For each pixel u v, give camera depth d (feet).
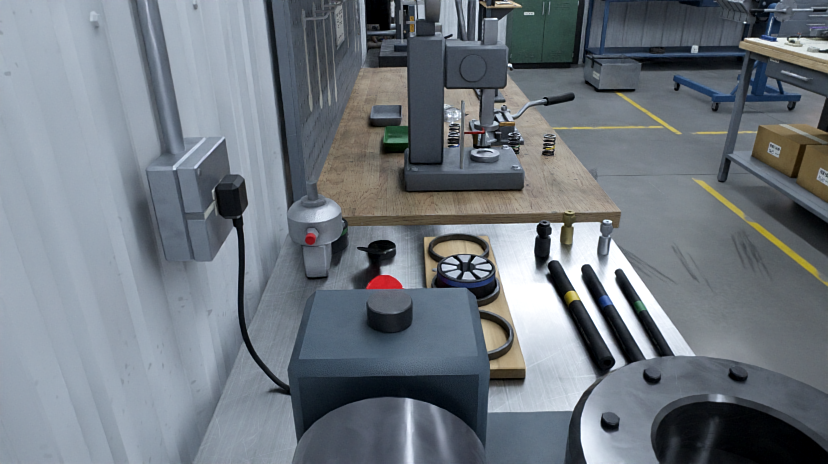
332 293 1.446
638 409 1.136
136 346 1.881
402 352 1.231
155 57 1.791
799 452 1.107
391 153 5.170
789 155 10.968
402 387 1.217
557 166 4.816
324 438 1.077
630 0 22.699
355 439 1.037
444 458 1.022
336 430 1.077
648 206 11.461
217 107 2.702
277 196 3.841
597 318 2.832
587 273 3.121
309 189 3.090
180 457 2.166
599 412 1.130
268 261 3.653
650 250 9.794
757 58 11.181
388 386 1.215
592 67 20.991
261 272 3.214
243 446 2.122
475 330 1.308
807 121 16.893
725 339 7.552
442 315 1.354
